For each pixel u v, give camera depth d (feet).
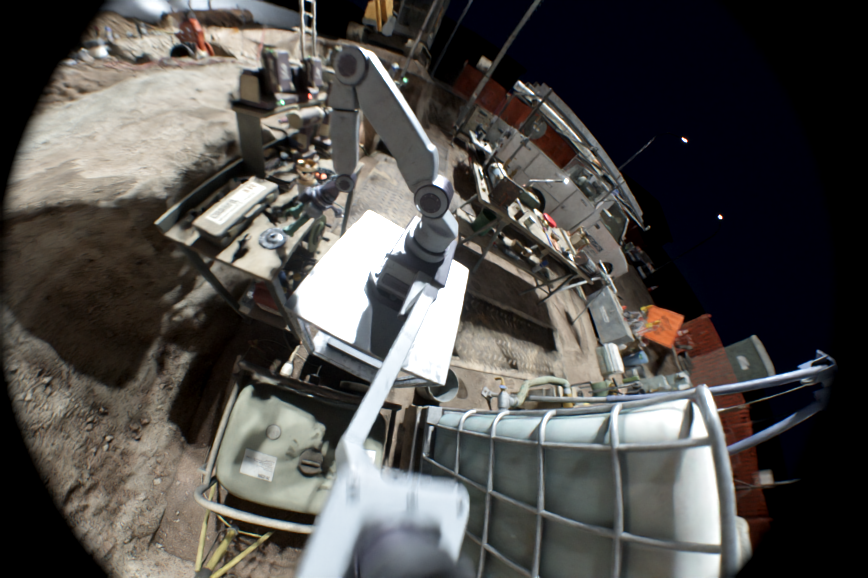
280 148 2.172
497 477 1.379
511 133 8.076
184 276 1.889
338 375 3.743
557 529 0.710
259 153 1.736
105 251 0.762
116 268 0.947
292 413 1.719
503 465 1.402
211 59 2.409
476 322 6.253
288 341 3.592
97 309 0.821
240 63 2.799
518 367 6.112
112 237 0.778
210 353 2.578
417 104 12.660
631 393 3.273
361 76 0.722
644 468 0.535
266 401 1.650
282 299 2.055
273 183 1.799
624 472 0.616
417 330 0.898
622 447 0.677
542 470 1.038
